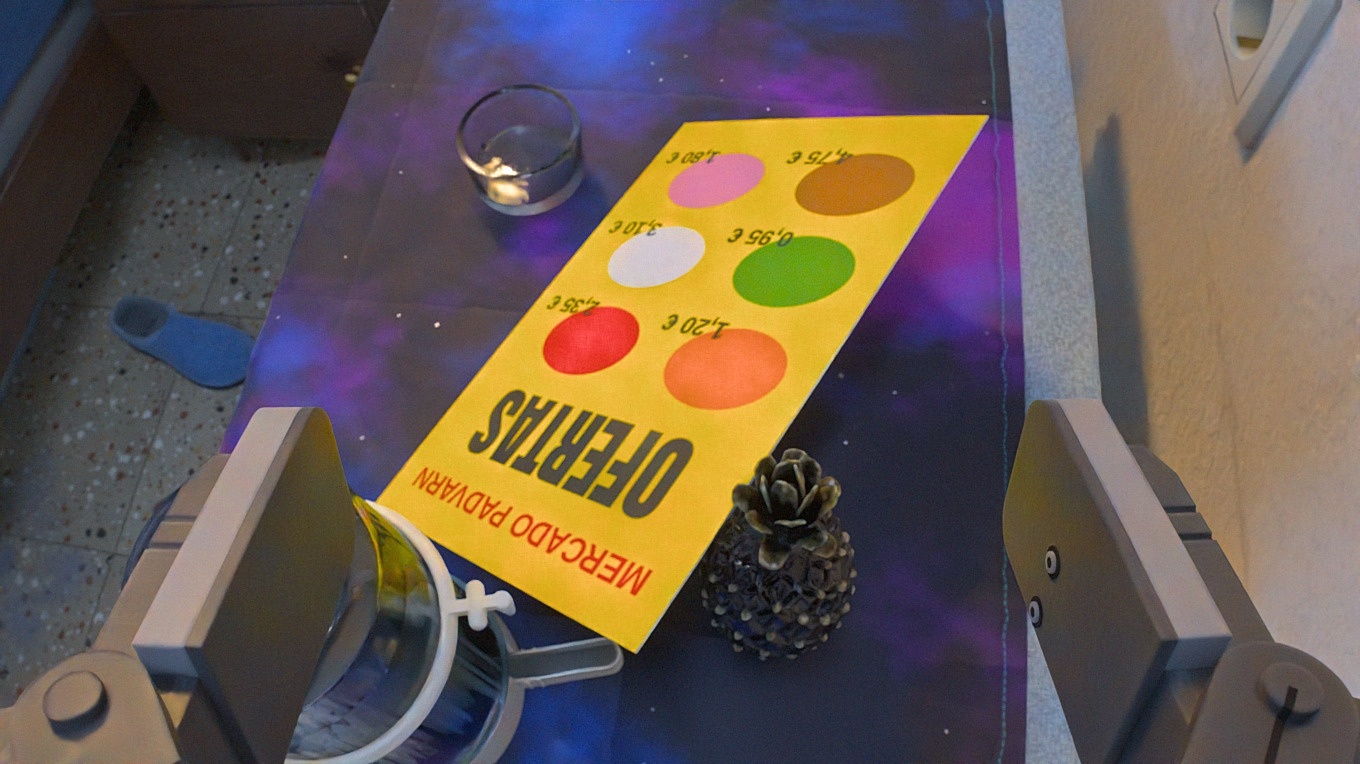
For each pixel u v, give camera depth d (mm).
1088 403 101
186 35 1253
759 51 437
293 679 96
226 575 83
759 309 309
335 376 379
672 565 258
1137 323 481
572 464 308
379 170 422
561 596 272
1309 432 301
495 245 400
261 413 103
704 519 263
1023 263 379
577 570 276
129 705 70
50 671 73
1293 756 64
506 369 364
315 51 1260
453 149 424
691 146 402
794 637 259
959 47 430
